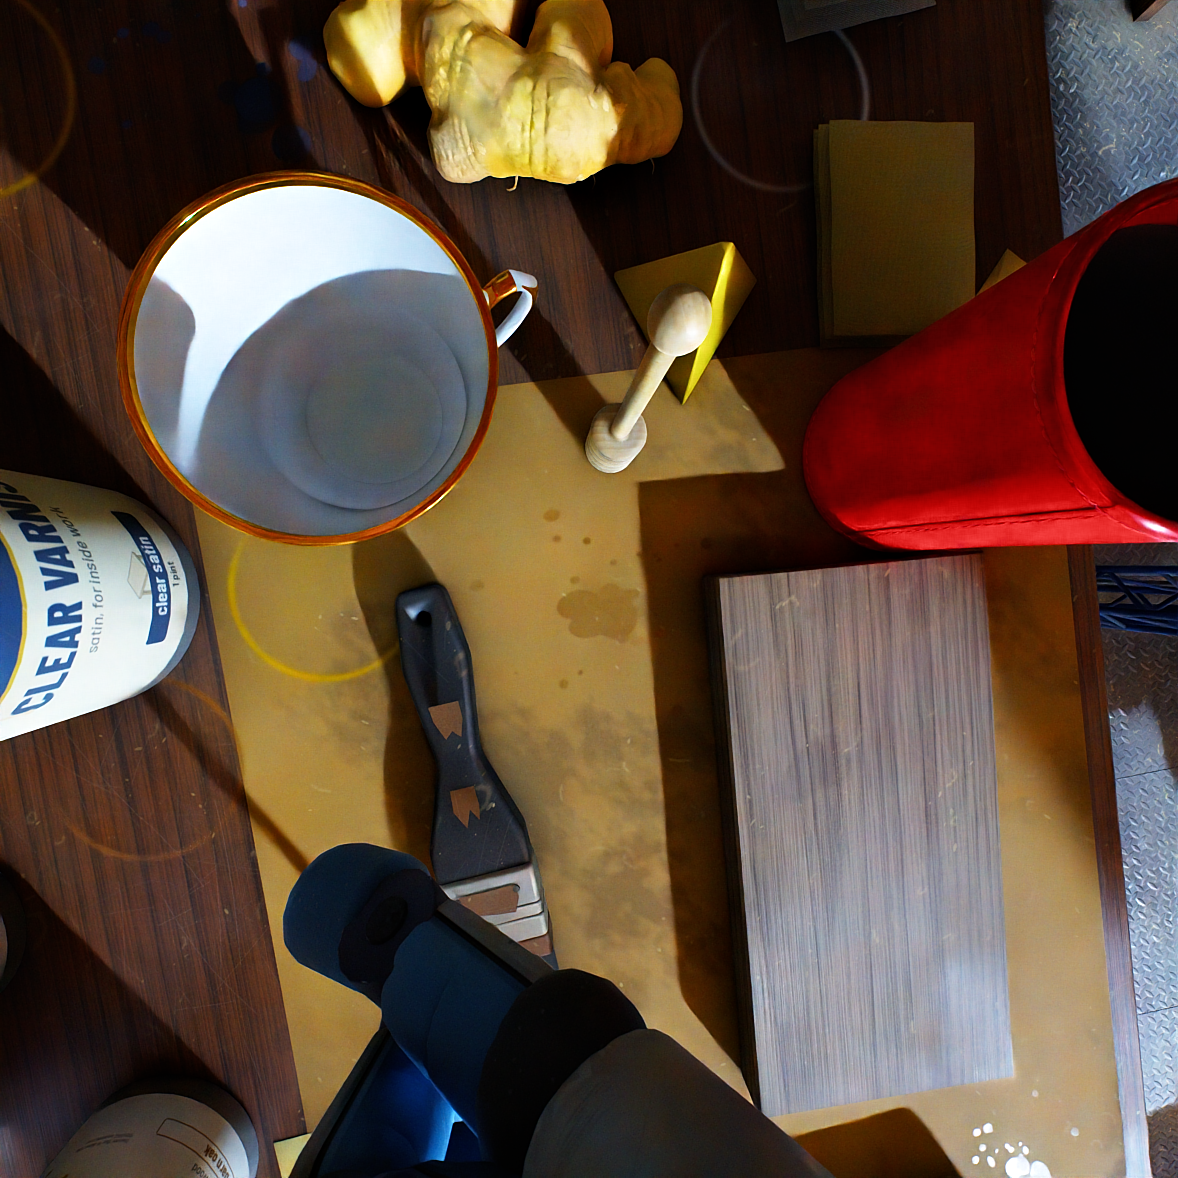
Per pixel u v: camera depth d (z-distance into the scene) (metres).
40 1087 0.193
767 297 0.200
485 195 0.191
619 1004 0.050
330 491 0.173
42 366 0.183
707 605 0.197
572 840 0.203
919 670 0.191
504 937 0.059
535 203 0.192
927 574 0.190
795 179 0.199
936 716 0.192
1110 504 0.107
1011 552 0.211
